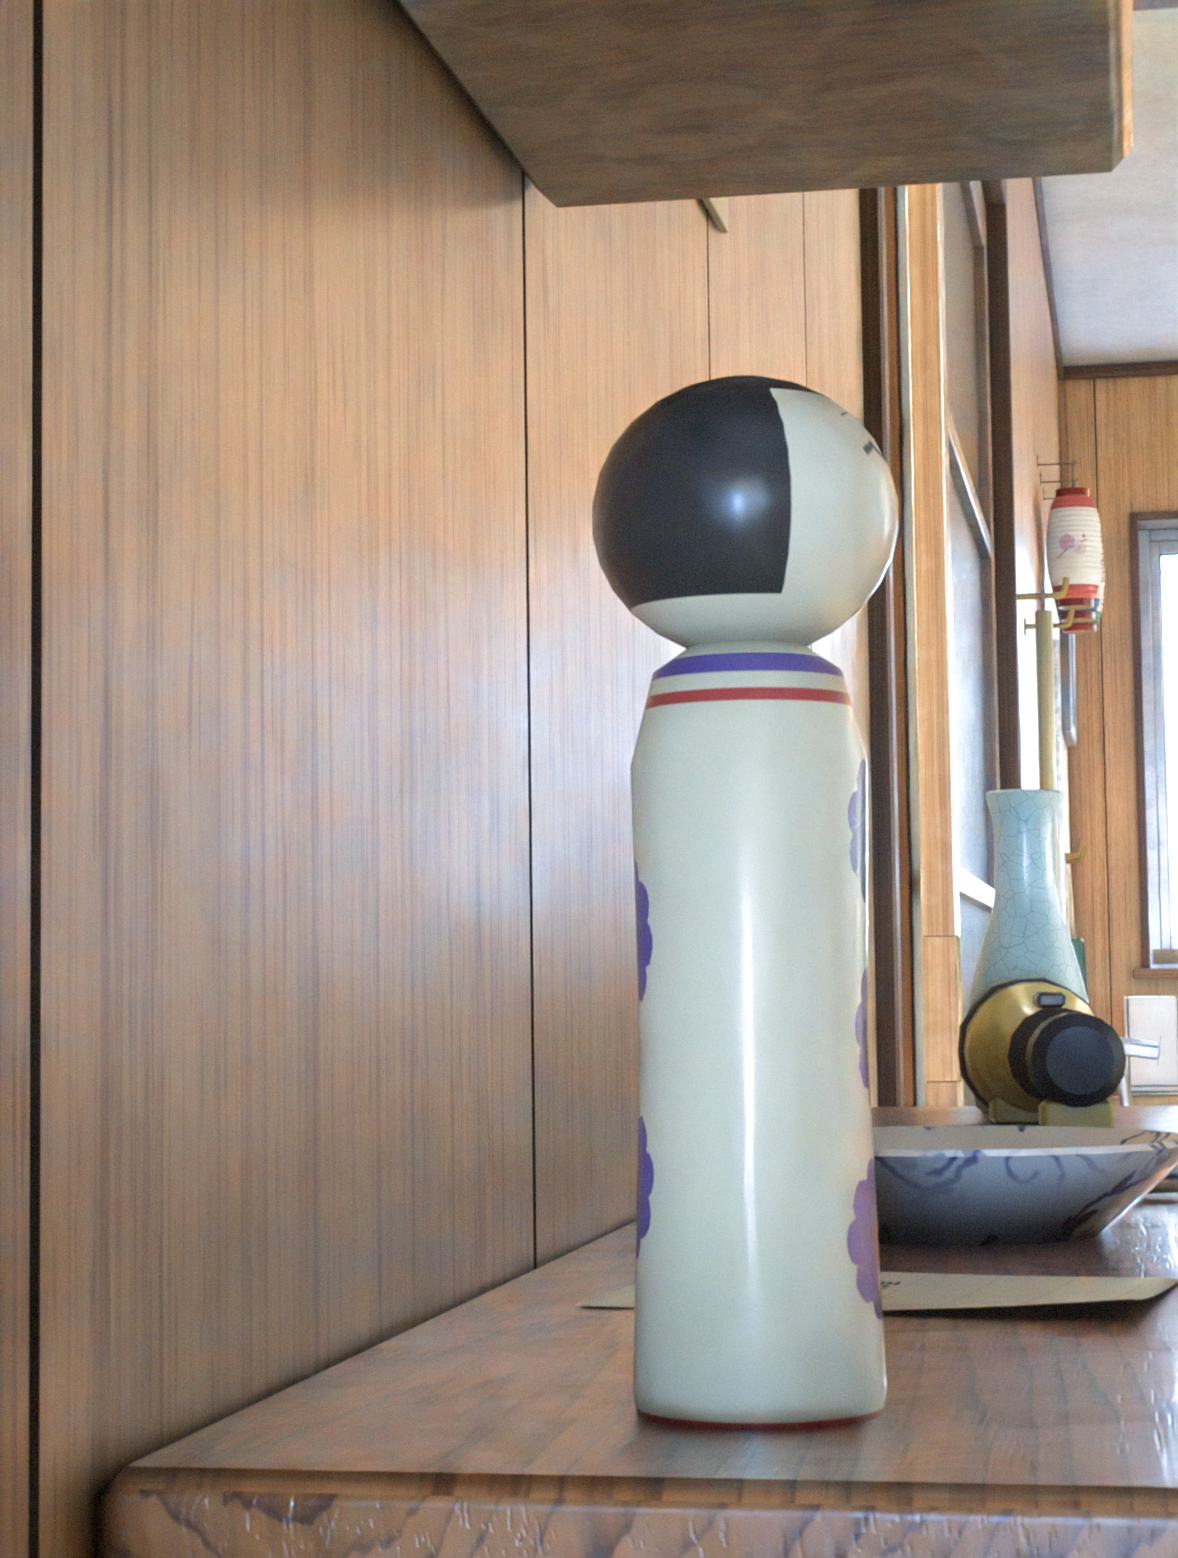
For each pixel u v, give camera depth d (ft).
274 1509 1.257
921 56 1.973
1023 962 4.605
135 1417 1.350
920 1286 1.997
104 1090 1.321
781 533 1.387
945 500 8.407
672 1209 1.393
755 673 1.406
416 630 1.927
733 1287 1.372
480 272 2.151
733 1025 1.386
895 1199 2.286
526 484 2.302
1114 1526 1.189
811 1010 1.391
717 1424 1.370
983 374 11.340
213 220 1.516
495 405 2.190
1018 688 11.515
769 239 3.961
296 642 1.647
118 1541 1.269
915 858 8.681
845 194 5.106
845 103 2.076
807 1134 1.383
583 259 2.570
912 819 8.604
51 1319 1.249
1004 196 11.559
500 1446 1.327
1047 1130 2.595
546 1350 1.677
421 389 1.959
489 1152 2.100
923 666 8.377
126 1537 1.268
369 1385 1.538
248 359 1.571
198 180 1.493
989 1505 1.205
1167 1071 21.032
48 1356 1.245
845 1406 1.377
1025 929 4.624
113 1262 1.326
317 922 1.674
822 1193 1.383
